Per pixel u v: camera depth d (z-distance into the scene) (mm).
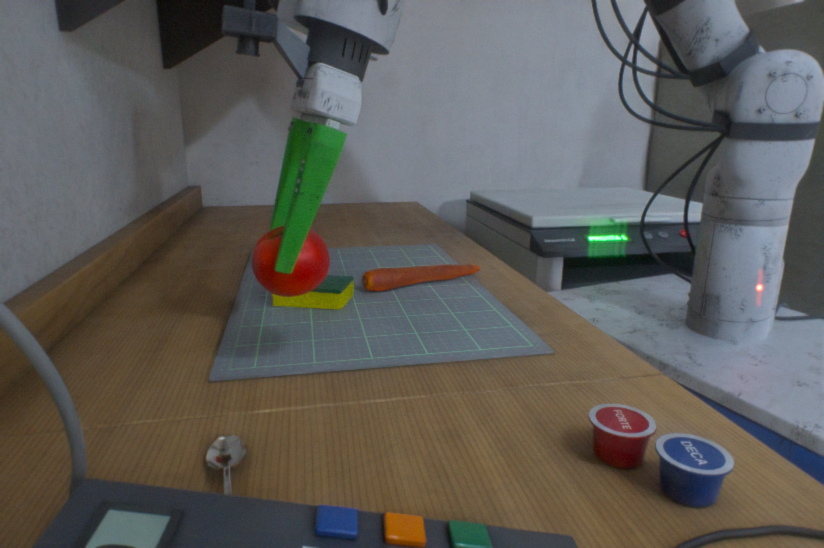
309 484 323
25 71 545
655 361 619
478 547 225
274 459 346
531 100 1429
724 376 574
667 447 315
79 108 677
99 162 736
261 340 522
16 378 443
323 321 572
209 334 544
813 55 1027
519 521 294
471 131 1419
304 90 396
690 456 307
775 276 648
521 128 1443
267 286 432
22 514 297
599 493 316
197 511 216
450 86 1379
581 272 1122
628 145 1516
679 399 423
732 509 304
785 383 560
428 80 1364
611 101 1473
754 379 568
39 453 351
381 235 1006
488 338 530
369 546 218
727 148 620
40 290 514
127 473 332
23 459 345
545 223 1005
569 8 1386
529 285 710
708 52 646
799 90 582
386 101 1358
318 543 214
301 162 388
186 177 1297
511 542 238
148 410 403
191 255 854
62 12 621
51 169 592
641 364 483
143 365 476
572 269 1143
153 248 868
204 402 414
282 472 333
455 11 1334
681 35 642
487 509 303
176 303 634
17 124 525
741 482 326
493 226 1202
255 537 210
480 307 617
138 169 912
